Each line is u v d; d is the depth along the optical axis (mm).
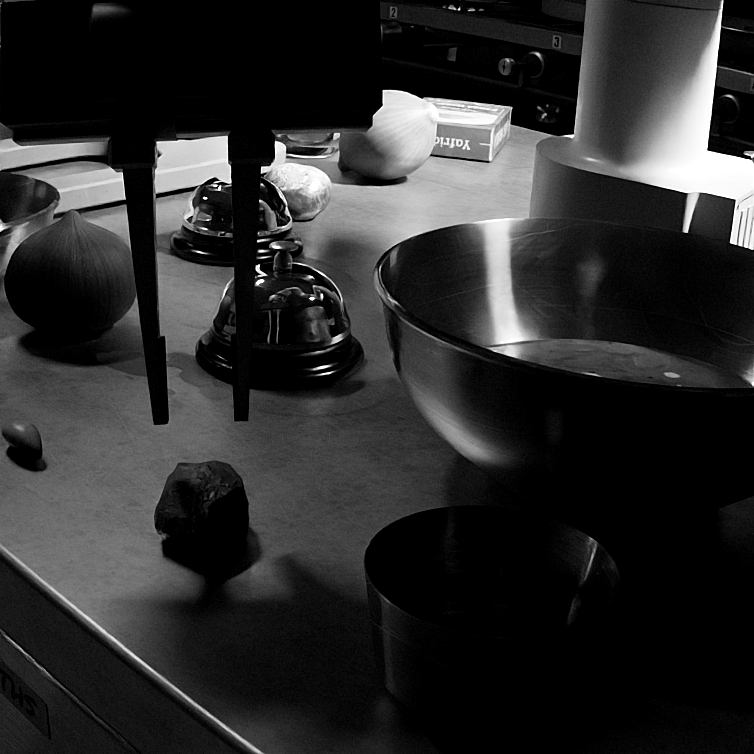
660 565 478
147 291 459
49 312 636
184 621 426
